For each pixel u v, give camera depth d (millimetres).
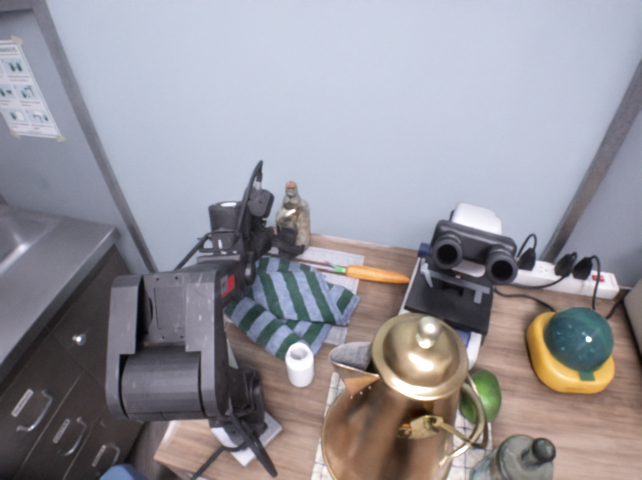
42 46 780
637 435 584
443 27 592
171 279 307
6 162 1099
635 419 604
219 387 291
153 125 870
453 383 365
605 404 628
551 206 771
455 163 759
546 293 814
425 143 745
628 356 695
